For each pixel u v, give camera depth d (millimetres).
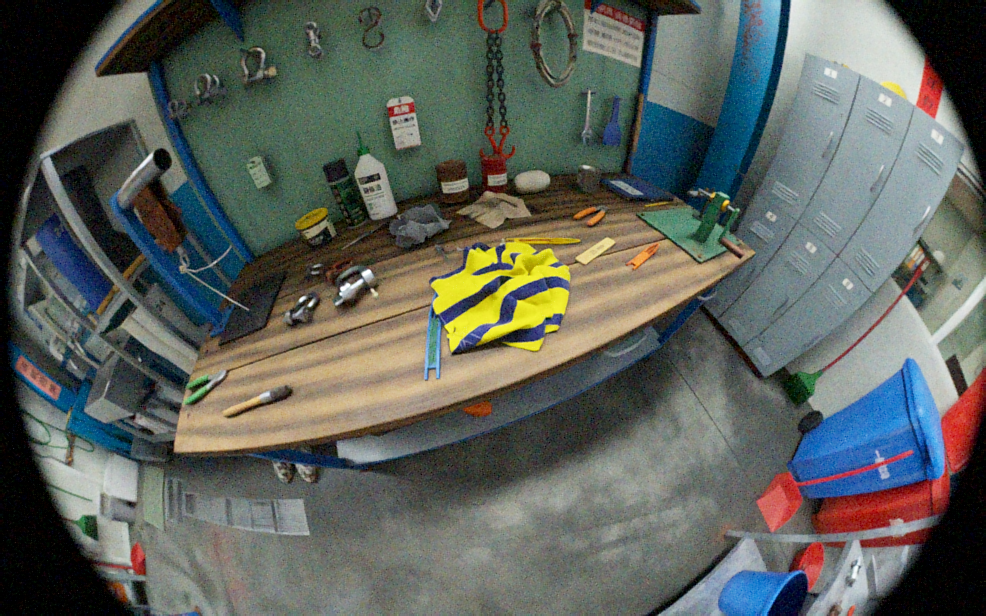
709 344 1131
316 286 402
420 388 265
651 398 961
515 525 627
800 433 565
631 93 576
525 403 835
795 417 648
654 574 374
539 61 393
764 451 604
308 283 409
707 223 431
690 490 610
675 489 634
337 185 456
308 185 480
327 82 305
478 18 279
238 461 604
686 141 842
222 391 220
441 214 530
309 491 627
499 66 398
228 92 165
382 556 486
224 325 316
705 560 338
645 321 325
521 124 599
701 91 599
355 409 240
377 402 249
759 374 898
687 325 1245
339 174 441
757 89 339
